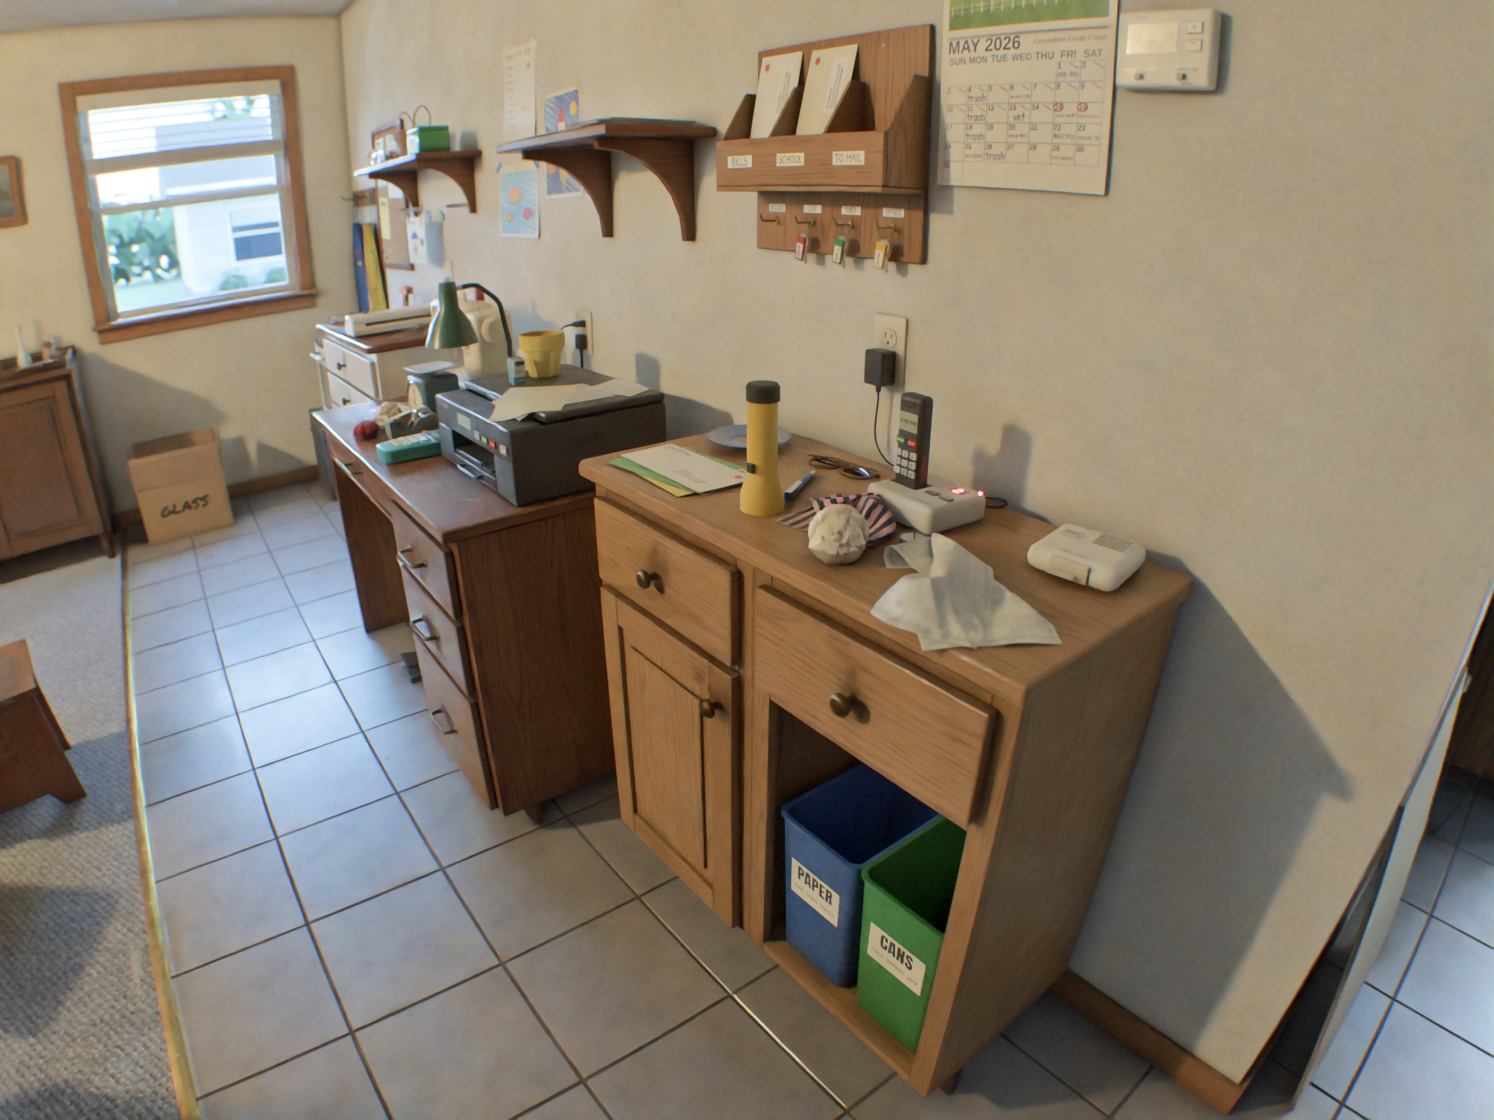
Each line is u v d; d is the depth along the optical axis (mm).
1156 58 824
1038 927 1136
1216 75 793
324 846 1721
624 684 1528
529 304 2354
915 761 941
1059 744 918
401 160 2348
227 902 1542
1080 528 1055
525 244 2280
